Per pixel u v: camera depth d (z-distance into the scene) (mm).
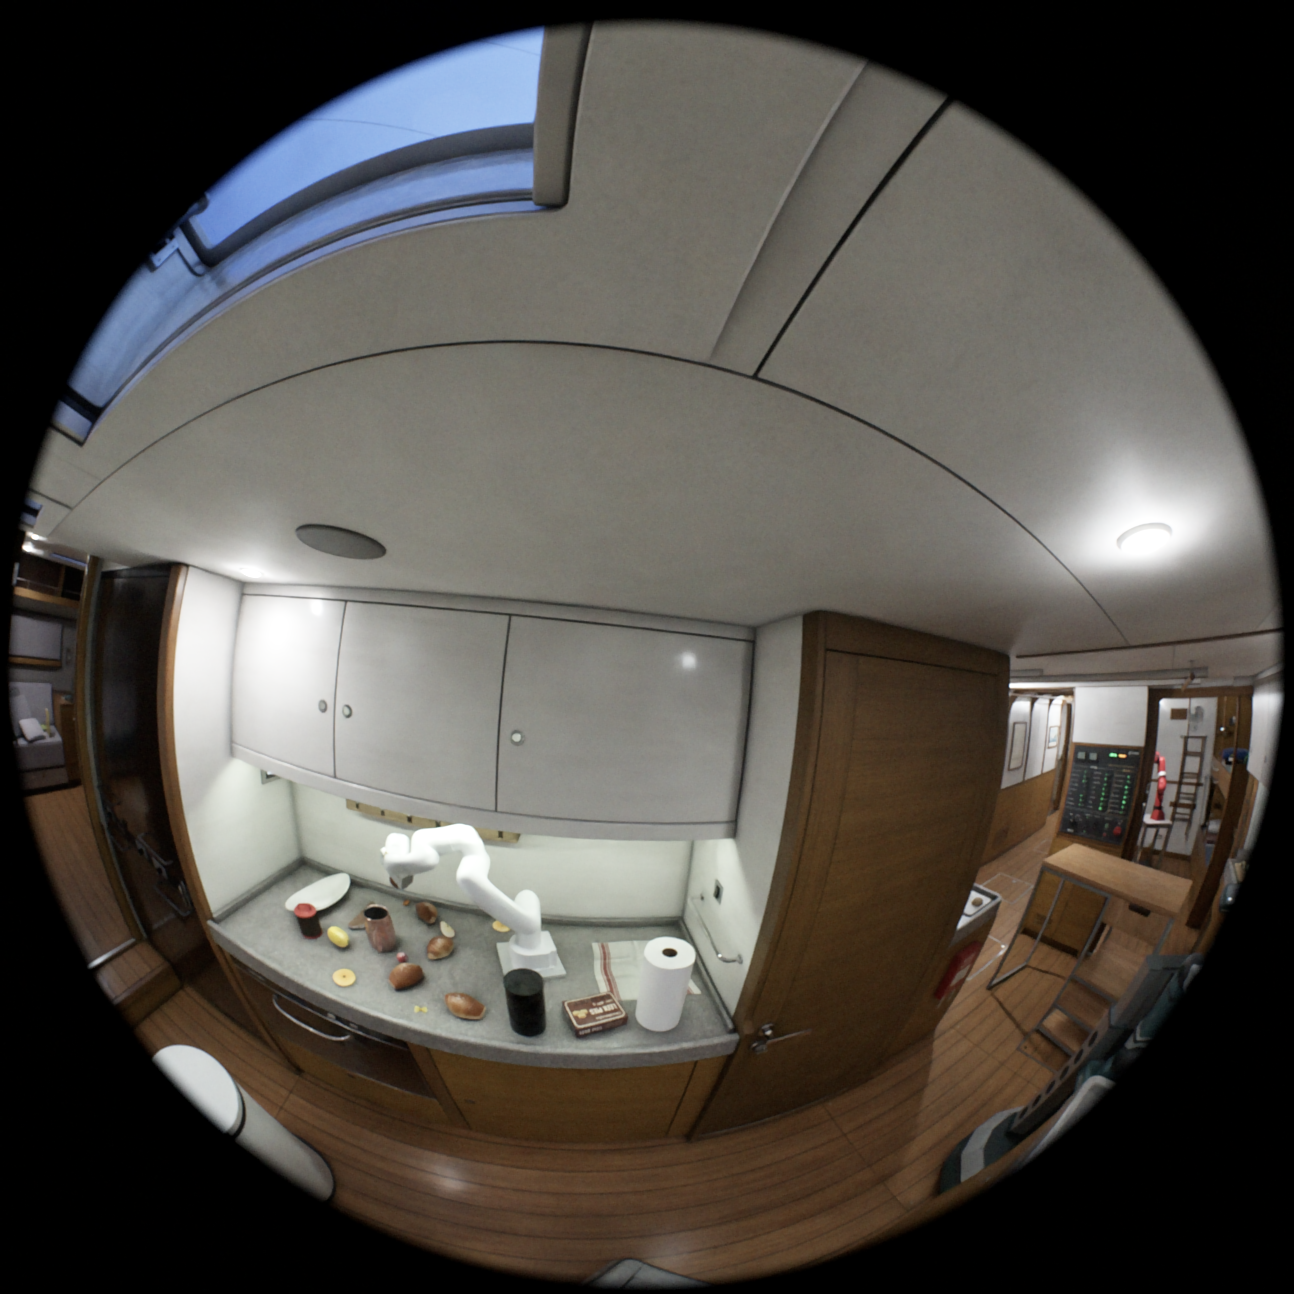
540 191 53
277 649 713
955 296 62
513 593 782
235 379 82
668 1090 532
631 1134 483
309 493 272
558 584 678
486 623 836
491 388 175
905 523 281
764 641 897
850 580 474
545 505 349
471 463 264
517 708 836
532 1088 472
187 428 91
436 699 802
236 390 91
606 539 436
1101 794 972
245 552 427
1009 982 812
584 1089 497
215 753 565
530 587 716
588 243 79
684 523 371
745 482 275
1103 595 241
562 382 175
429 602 812
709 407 191
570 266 91
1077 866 738
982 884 2099
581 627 874
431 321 109
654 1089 527
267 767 673
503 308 111
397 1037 417
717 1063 564
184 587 430
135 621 333
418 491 306
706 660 921
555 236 74
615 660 883
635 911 1165
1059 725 2930
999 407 109
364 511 340
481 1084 446
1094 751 1122
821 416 178
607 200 58
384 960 648
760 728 866
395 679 785
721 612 804
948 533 273
